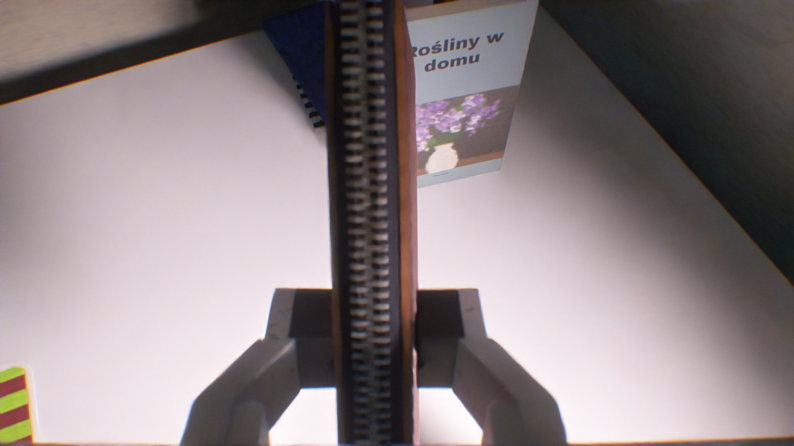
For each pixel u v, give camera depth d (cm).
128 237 67.9
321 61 81.6
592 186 71.9
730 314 62.6
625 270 65.6
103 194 71.2
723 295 63.9
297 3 109.6
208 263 66.0
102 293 64.0
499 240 67.7
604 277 65.1
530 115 78.3
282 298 13.6
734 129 80.3
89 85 81.5
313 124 76.3
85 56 100.1
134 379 58.7
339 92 11.9
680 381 58.7
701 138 86.5
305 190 71.6
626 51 95.1
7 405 56.9
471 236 68.0
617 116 78.3
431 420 56.6
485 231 68.4
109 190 71.6
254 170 73.2
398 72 12.0
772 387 58.2
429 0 91.5
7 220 69.2
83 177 72.7
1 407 56.8
